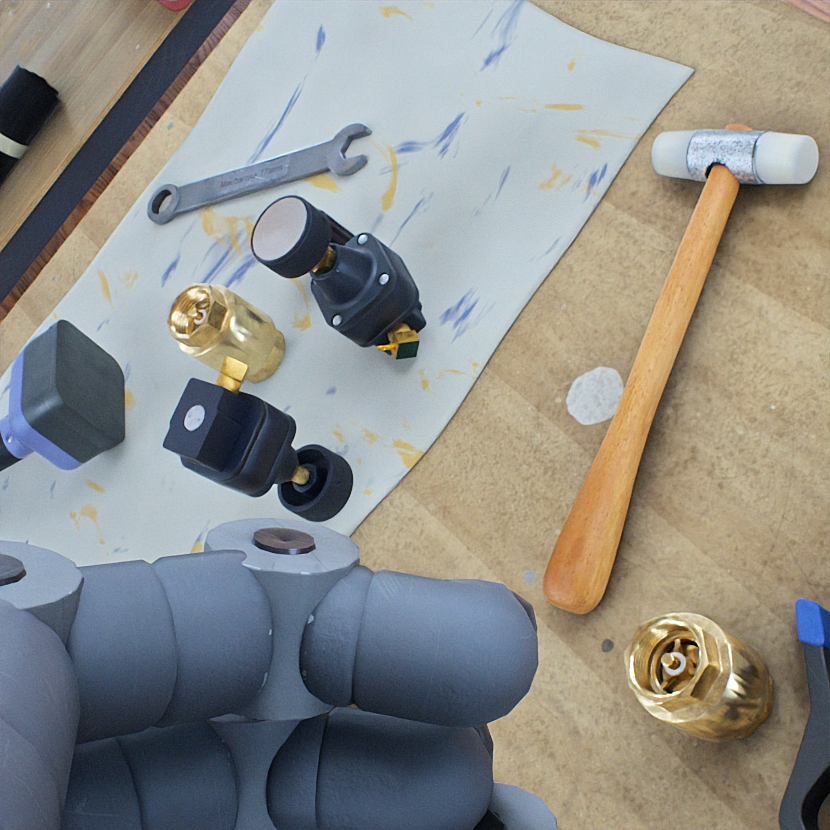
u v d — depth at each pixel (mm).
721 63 810
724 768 656
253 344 907
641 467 742
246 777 146
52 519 1014
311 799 146
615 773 687
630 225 806
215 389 784
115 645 124
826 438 687
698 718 615
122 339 1044
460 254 874
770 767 643
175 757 141
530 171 865
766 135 742
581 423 775
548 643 736
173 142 1100
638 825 670
